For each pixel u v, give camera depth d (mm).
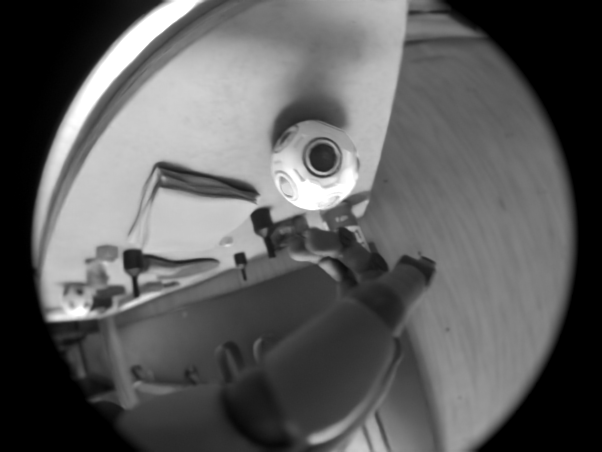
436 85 520
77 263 166
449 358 392
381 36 70
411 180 504
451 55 515
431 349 413
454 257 438
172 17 57
